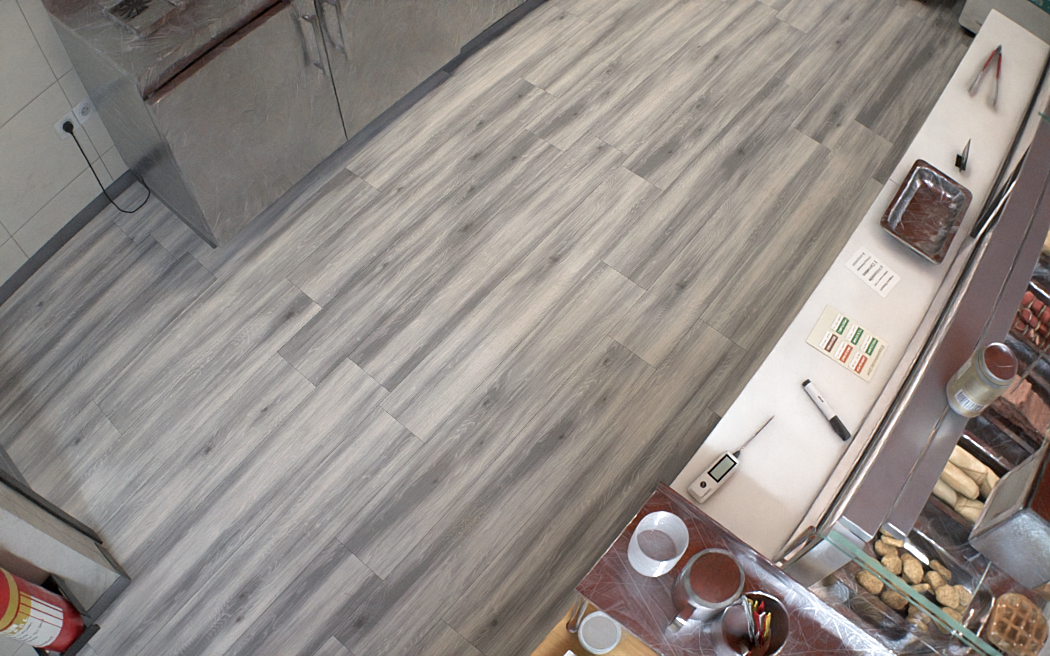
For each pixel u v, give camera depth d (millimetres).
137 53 1933
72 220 2707
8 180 2354
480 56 3148
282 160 2573
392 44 2654
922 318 1512
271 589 2148
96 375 2474
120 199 2836
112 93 2178
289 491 2290
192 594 2134
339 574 2173
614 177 2832
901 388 1416
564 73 3094
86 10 2058
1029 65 1921
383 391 2443
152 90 1995
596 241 2699
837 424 1388
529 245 2693
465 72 3102
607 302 2585
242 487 2295
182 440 2365
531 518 2251
